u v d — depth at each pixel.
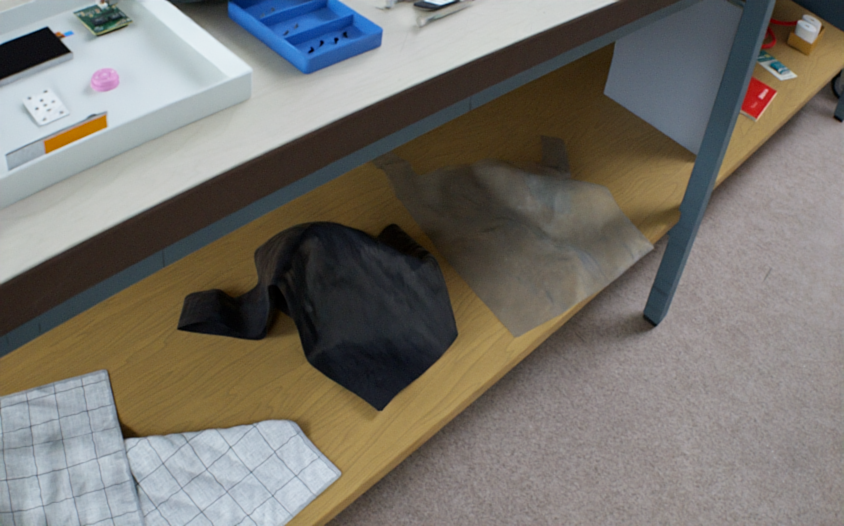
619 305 1.626
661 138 1.631
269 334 1.100
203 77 0.519
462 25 0.630
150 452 0.925
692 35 1.521
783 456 1.395
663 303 1.552
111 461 0.909
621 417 1.415
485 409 1.387
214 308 1.089
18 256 0.383
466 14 0.646
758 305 1.692
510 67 0.634
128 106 0.485
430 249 1.274
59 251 0.391
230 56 0.514
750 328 1.635
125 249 0.423
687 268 1.746
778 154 2.186
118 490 0.885
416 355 1.107
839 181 2.146
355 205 1.325
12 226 0.397
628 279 1.688
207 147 0.469
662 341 1.569
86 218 0.410
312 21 0.595
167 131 0.472
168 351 1.050
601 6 0.706
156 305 1.105
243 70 0.508
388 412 1.036
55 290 0.397
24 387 0.967
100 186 0.430
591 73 1.785
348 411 1.028
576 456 1.340
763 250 1.841
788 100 1.883
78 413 0.954
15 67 0.491
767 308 1.690
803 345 1.621
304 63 0.537
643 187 1.490
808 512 1.309
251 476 0.934
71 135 0.446
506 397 1.412
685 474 1.341
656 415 1.429
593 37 0.717
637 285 1.679
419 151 1.461
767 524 1.282
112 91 0.495
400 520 1.208
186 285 1.141
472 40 0.614
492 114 1.590
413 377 1.075
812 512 1.309
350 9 0.596
